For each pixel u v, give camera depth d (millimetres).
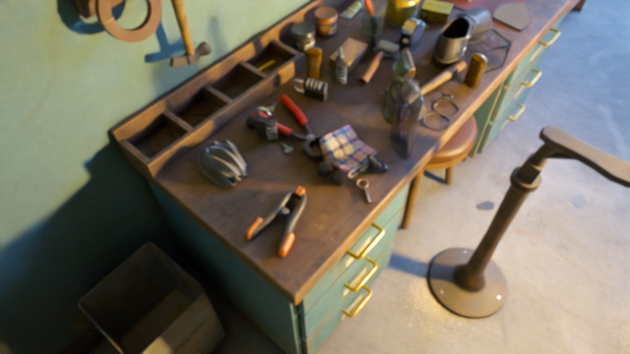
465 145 1338
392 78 1206
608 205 1662
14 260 996
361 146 1038
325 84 1119
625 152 1821
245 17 1160
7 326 1077
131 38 847
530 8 1400
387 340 1374
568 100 2024
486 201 1686
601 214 1638
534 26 1338
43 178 947
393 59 1258
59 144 935
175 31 1015
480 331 1383
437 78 1162
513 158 1819
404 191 1130
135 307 1344
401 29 1349
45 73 837
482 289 1436
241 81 1217
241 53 1191
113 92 971
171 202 1127
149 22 861
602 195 1691
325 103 1151
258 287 1048
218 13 1084
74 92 902
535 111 1986
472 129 1374
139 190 1185
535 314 1412
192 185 995
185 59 996
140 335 1372
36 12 772
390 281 1497
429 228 1622
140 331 1379
